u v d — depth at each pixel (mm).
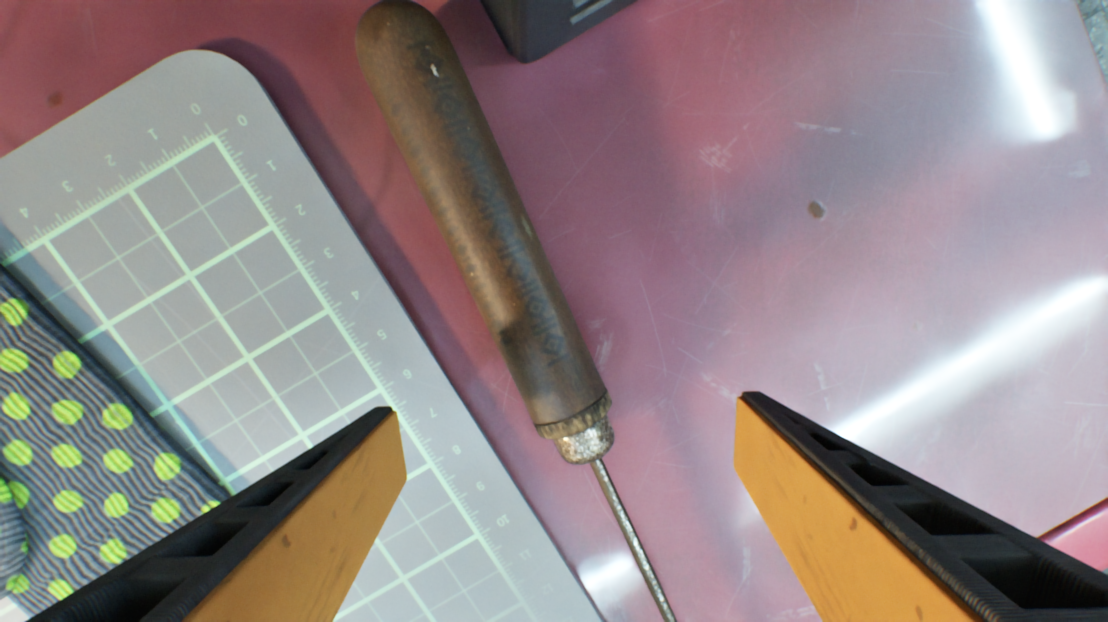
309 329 124
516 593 138
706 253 131
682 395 136
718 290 133
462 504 133
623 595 143
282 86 119
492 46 121
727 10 123
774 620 147
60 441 121
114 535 125
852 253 134
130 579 51
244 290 122
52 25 115
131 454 122
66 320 121
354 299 124
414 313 129
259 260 121
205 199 119
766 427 83
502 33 111
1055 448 145
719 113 127
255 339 124
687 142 127
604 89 124
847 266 134
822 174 130
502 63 122
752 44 125
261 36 118
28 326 117
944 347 139
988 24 128
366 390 127
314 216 121
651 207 129
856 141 130
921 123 130
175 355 123
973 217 134
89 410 120
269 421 127
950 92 129
